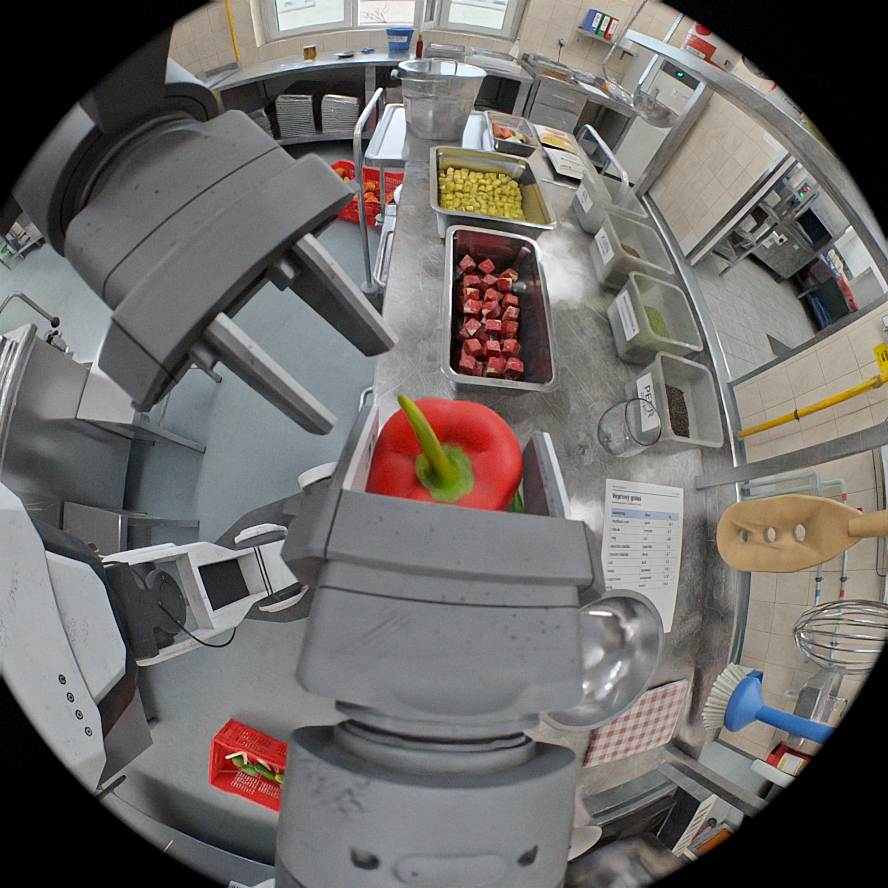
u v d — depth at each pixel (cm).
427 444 13.2
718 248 181.2
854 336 63.2
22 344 41.9
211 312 7.9
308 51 106.0
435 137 76.8
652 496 51.7
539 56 124.7
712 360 51.5
